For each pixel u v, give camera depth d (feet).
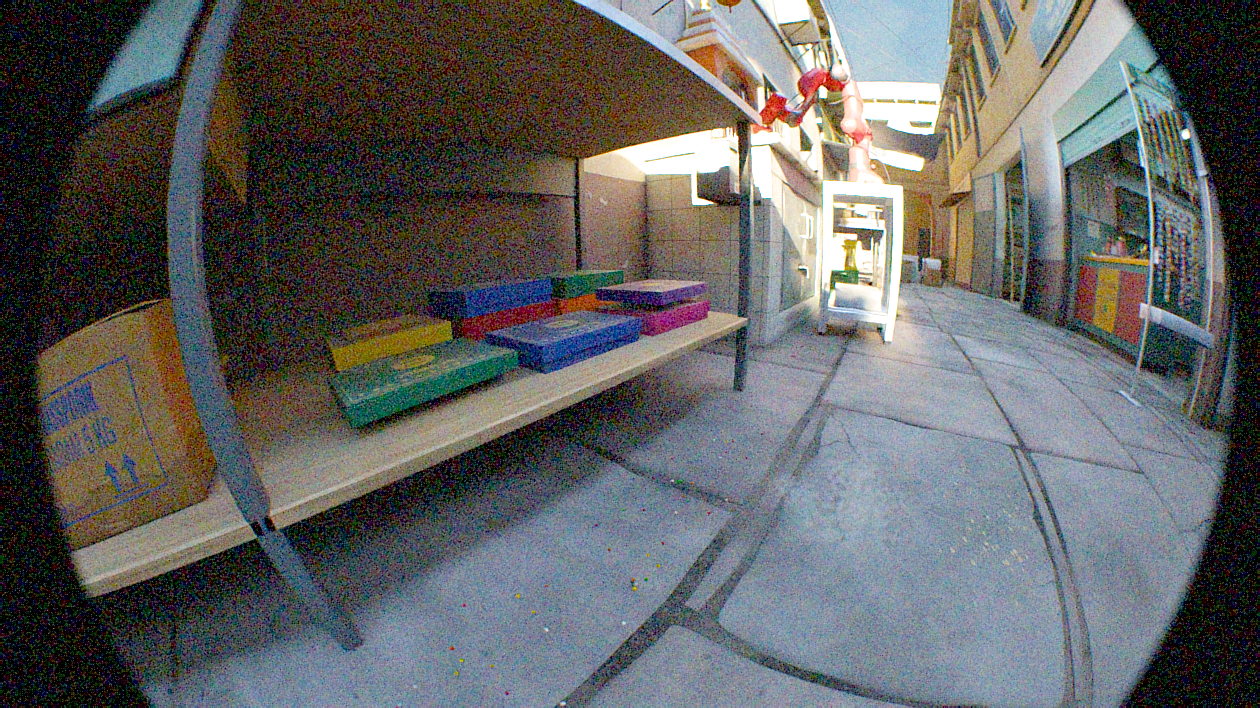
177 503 0.431
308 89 1.076
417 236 2.916
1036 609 0.610
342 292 2.444
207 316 0.491
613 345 2.241
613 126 2.893
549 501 1.914
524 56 1.500
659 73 1.839
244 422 1.106
